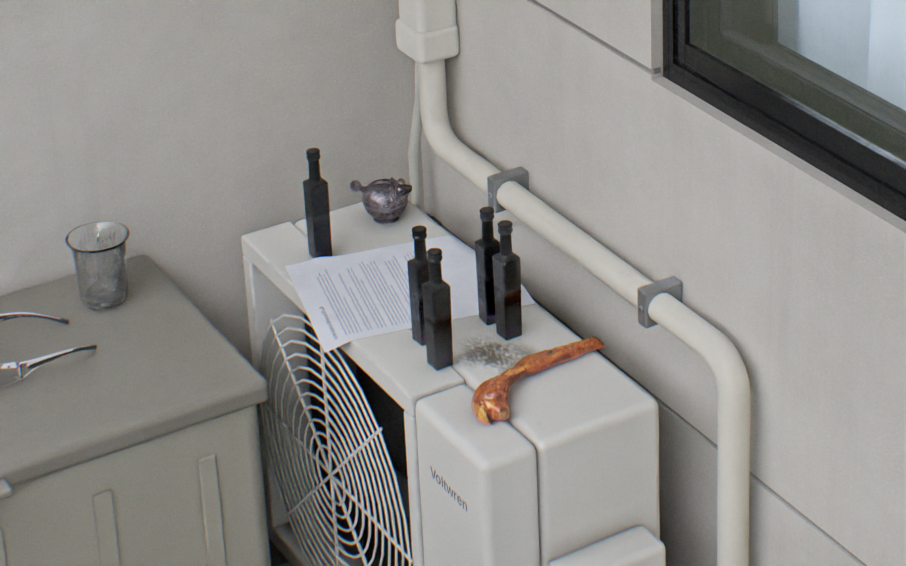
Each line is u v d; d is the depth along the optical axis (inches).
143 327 111.95
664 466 111.16
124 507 105.42
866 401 94.41
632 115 106.01
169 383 107.00
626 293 106.26
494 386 102.14
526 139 116.08
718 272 102.46
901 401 92.19
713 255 102.50
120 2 114.46
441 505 103.21
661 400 110.21
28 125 113.90
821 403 97.46
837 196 92.83
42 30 112.62
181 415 104.94
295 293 113.46
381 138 125.96
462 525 101.61
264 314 119.96
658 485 104.52
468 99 120.94
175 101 118.06
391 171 127.07
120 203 118.25
